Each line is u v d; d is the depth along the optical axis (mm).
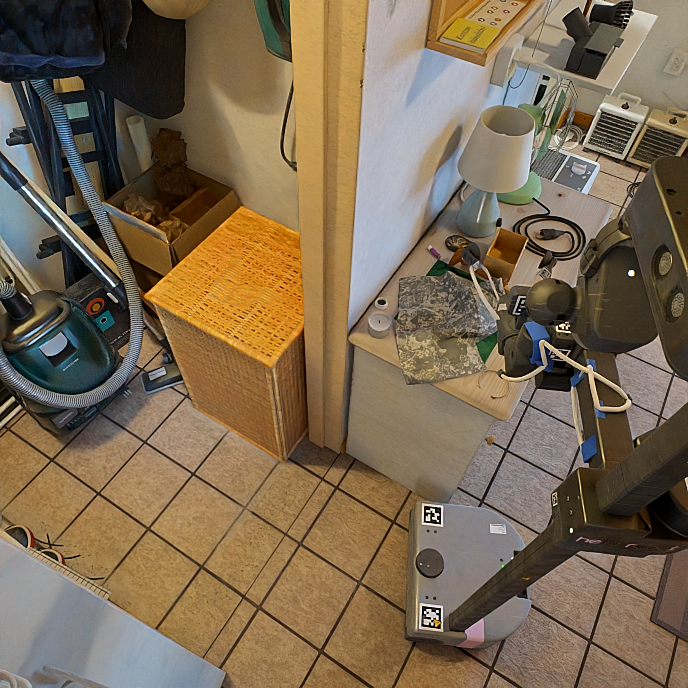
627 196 2588
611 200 2566
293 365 1449
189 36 1473
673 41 2452
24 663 504
